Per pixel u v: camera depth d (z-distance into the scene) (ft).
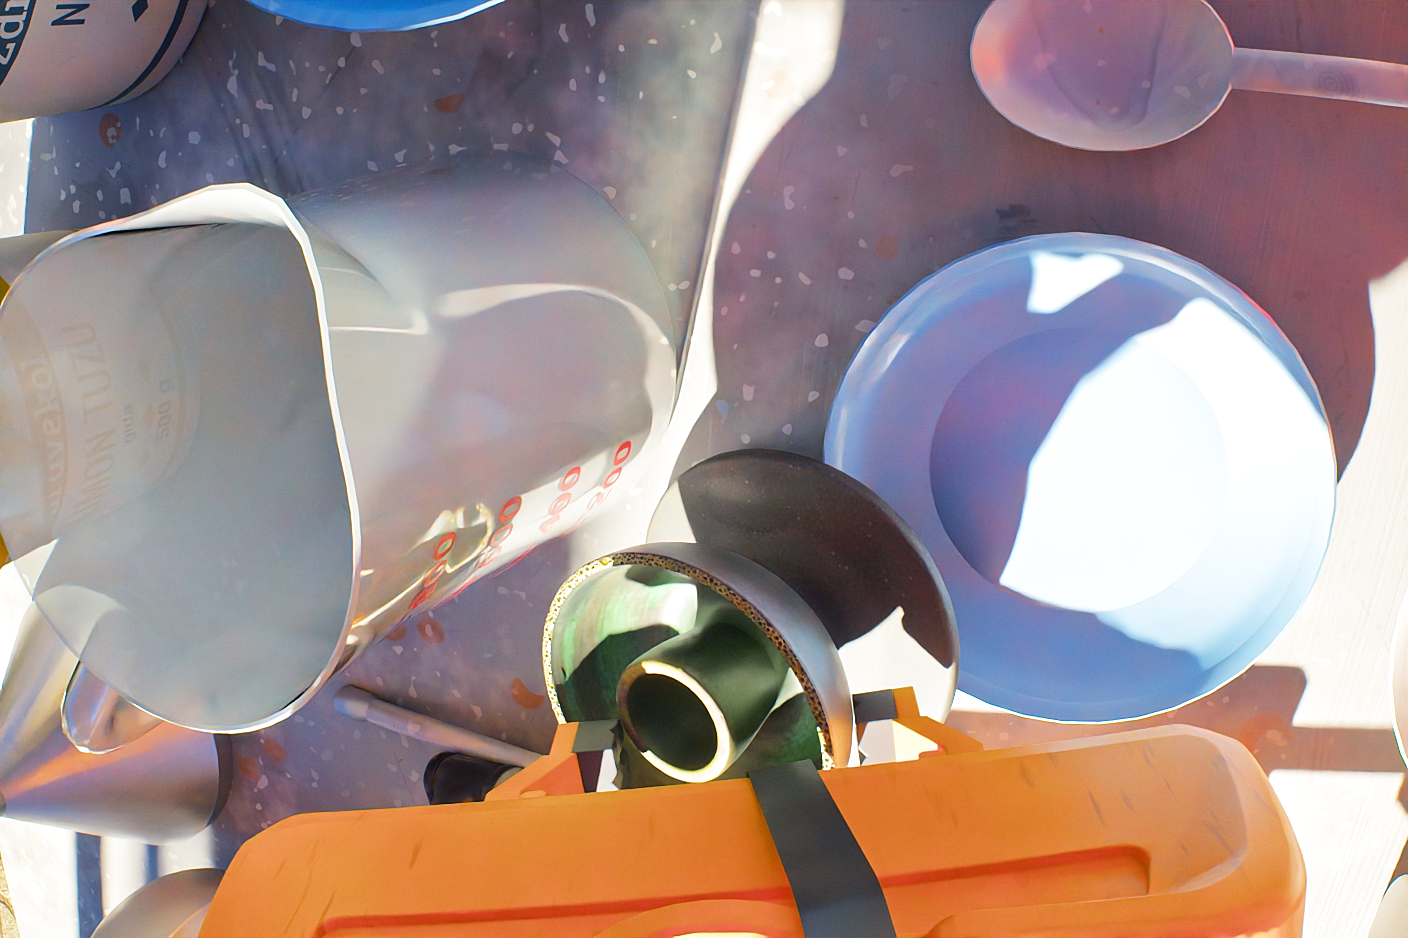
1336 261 0.853
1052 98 0.886
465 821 0.769
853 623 0.985
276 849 0.760
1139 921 0.545
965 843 0.676
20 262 1.091
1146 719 1.003
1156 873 0.620
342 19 0.831
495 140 1.065
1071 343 0.932
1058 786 0.713
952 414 0.981
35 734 1.277
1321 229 0.851
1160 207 0.890
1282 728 0.963
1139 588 0.965
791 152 0.977
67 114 1.235
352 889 0.710
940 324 0.944
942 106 0.926
